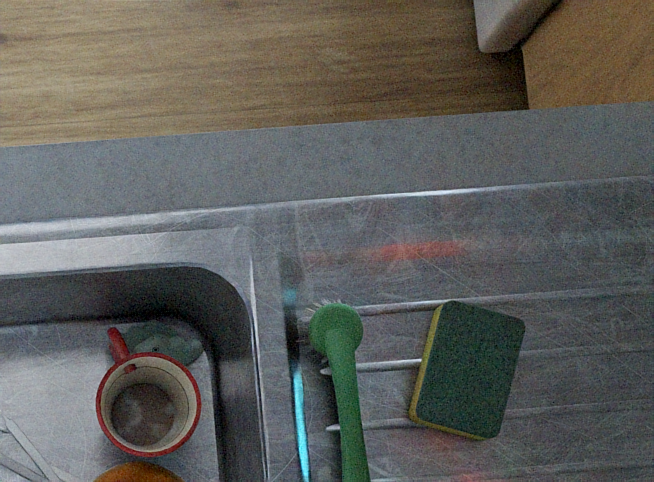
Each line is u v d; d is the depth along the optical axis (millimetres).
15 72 2041
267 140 1115
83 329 1258
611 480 1099
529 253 1116
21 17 2050
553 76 1827
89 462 1246
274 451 1088
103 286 1146
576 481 1098
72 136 2034
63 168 1109
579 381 1106
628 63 1592
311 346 1083
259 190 1111
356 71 2054
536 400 1104
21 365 1253
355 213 1108
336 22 2061
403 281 1111
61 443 1247
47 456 1245
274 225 1106
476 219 1111
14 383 1251
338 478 1093
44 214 1105
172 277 1136
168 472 1192
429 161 1117
